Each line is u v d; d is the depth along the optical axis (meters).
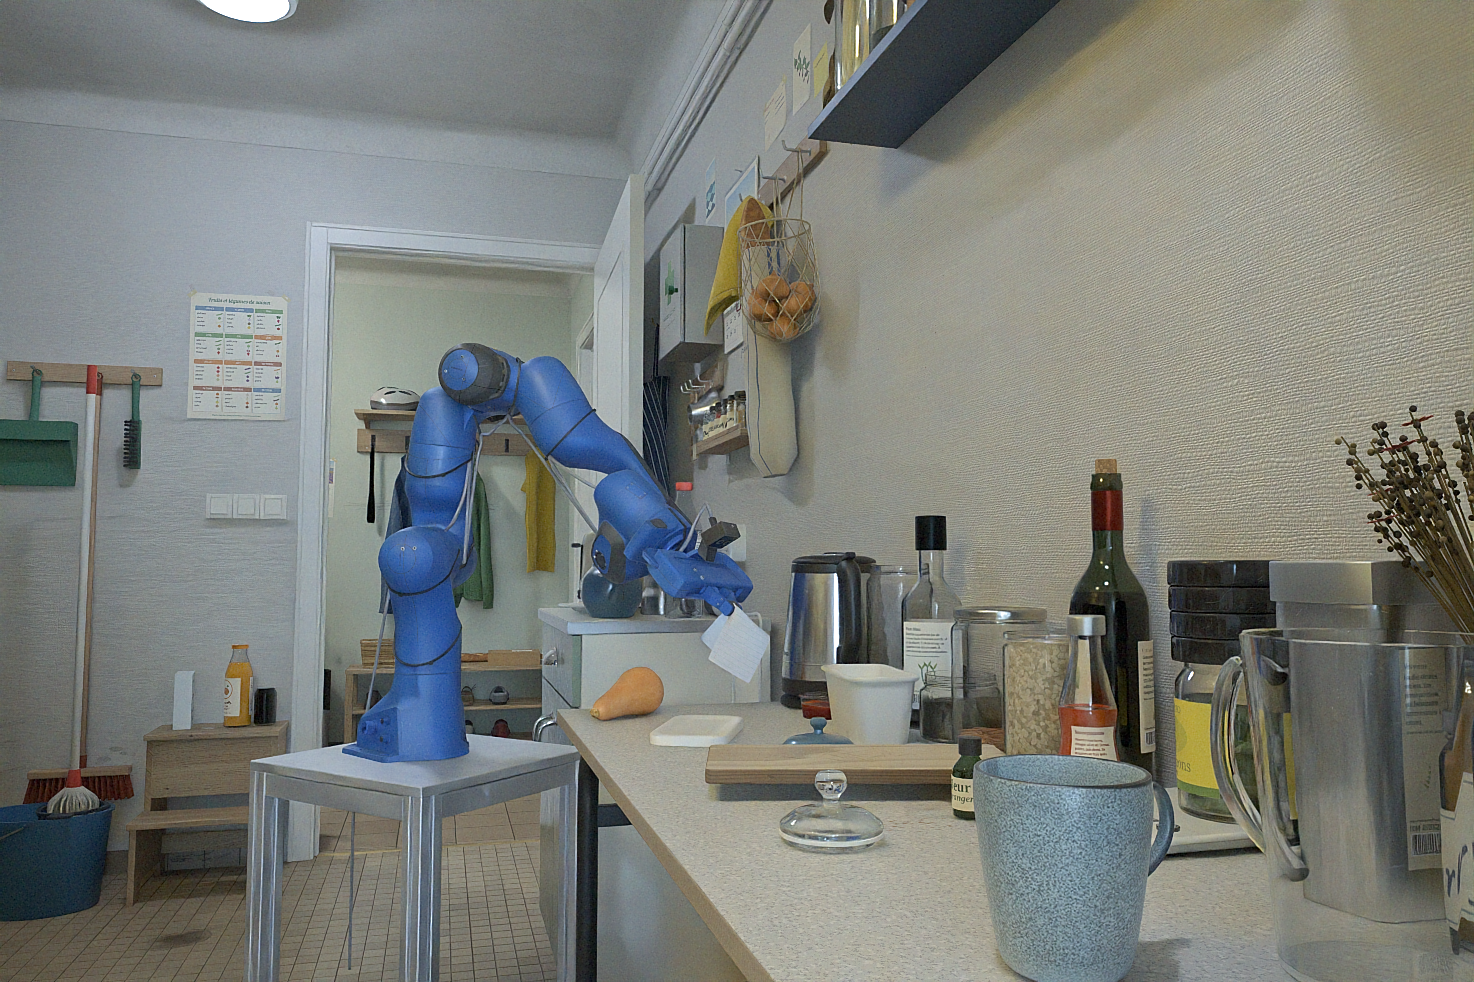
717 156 2.767
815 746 1.068
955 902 0.673
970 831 0.851
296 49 3.175
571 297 5.875
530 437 5.757
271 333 3.587
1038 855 0.526
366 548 5.512
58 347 3.415
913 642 1.374
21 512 3.355
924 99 1.483
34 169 3.431
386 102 3.541
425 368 5.654
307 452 3.583
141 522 3.444
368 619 5.491
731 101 2.641
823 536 1.947
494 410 1.828
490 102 3.541
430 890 1.565
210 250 3.555
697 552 1.605
